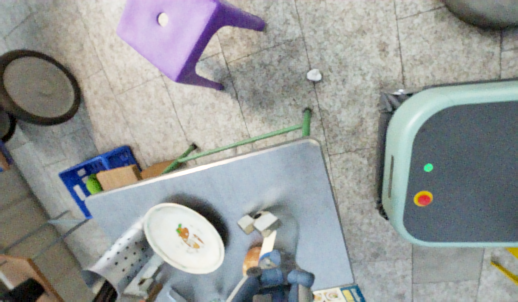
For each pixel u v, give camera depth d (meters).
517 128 0.456
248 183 0.379
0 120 1.144
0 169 0.728
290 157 0.342
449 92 0.480
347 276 0.409
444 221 0.583
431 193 0.562
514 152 0.475
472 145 0.494
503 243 0.566
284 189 0.367
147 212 0.470
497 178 0.507
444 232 0.595
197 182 0.404
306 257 0.413
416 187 0.566
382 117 0.679
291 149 0.337
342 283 0.419
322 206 0.362
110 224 0.523
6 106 0.734
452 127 0.491
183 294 0.566
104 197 0.488
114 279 0.395
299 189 0.360
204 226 0.429
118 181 0.769
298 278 0.204
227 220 0.423
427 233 0.609
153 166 1.023
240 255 0.452
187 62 0.548
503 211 0.533
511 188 0.507
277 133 0.699
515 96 0.435
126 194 0.465
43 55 0.864
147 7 0.514
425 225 0.601
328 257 0.401
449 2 0.566
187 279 0.533
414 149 0.531
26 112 0.787
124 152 1.048
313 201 0.363
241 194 0.391
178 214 0.436
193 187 0.411
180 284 0.550
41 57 0.858
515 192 0.508
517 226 0.538
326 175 0.340
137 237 0.480
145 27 0.535
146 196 0.451
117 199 0.479
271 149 0.347
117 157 1.004
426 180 0.553
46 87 0.862
